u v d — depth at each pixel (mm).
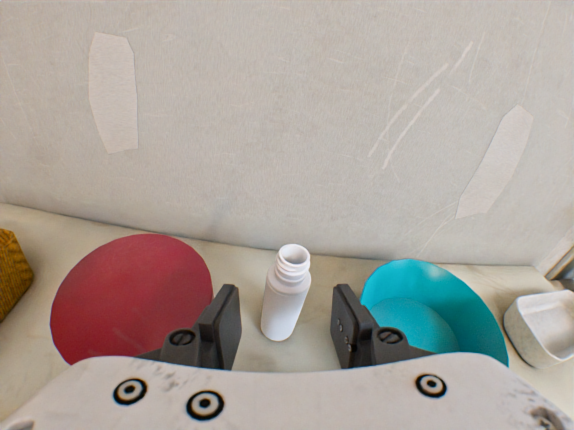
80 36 111
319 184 207
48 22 97
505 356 119
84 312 102
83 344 87
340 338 89
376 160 193
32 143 158
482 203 222
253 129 176
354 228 239
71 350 82
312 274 229
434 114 166
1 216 175
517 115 157
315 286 217
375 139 182
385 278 198
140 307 119
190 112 164
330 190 211
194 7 115
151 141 175
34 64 114
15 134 148
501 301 226
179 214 223
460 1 108
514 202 222
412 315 195
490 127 168
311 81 154
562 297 215
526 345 150
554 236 270
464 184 207
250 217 227
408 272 207
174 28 123
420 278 208
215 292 189
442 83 149
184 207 218
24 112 137
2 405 60
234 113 167
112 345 94
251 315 178
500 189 210
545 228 255
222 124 172
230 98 159
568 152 175
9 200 199
